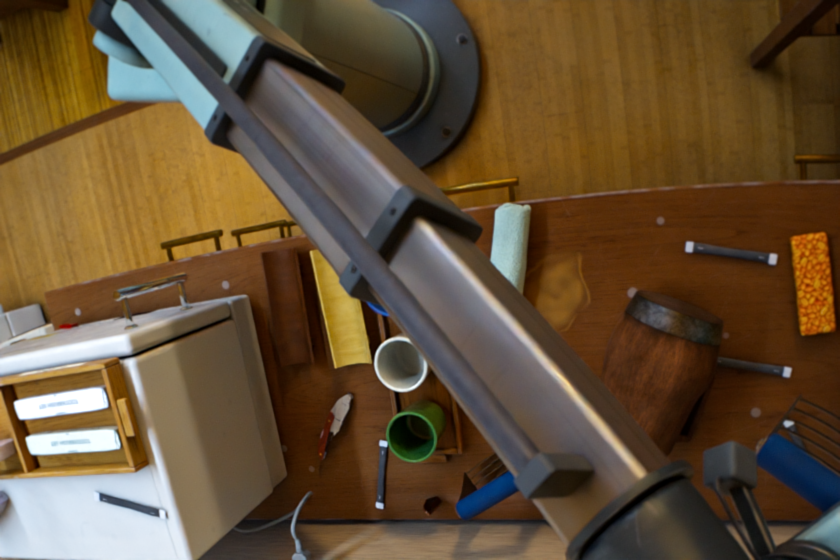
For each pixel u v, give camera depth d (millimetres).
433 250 401
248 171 1729
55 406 786
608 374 776
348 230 389
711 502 896
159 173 1809
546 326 403
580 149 1451
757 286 756
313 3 862
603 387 387
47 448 822
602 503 342
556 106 1424
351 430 1034
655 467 342
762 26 1190
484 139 1510
